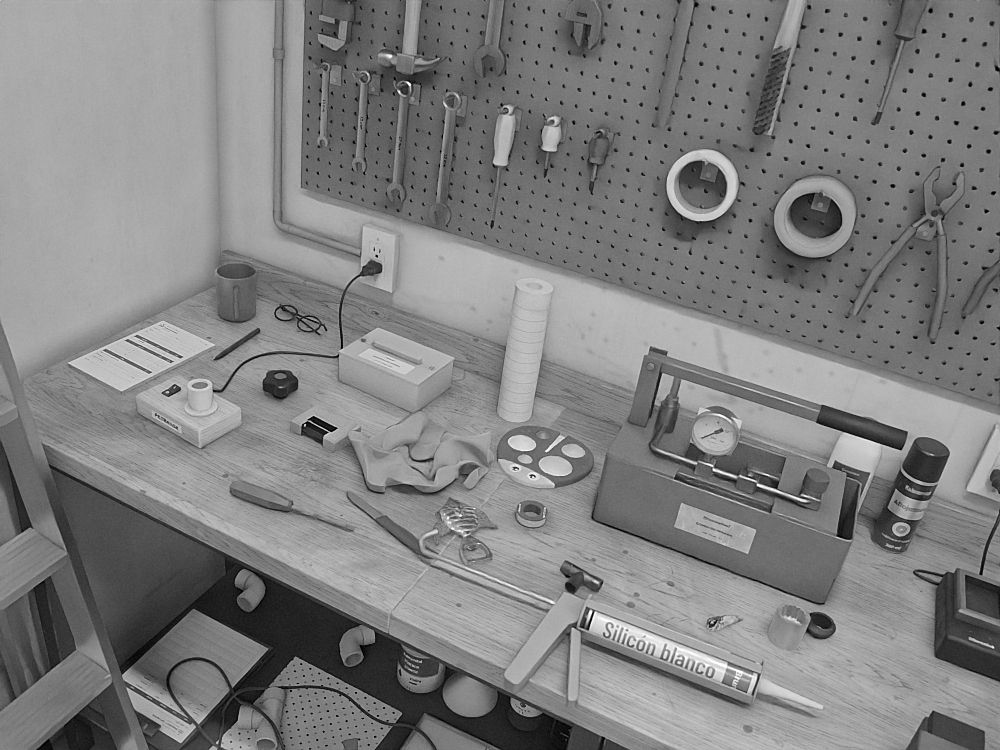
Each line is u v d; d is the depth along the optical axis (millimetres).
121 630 1983
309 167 1662
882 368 1341
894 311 1298
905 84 1168
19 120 1335
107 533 1836
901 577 1326
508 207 1512
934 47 1134
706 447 1247
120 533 1874
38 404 1428
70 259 1517
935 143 1181
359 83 1539
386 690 1923
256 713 1777
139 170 1594
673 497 1270
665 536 1305
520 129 1442
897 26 1143
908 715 1096
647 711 1057
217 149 1763
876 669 1158
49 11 1318
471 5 1390
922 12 1090
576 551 1290
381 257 1668
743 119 1281
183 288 1808
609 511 1327
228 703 1817
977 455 1346
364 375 1564
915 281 1267
